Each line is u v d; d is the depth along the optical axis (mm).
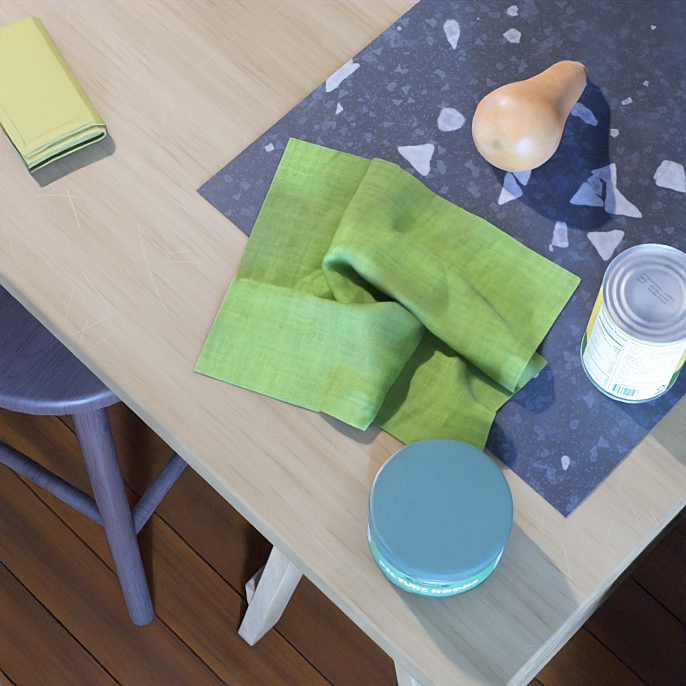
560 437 1190
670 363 1148
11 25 1308
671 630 1893
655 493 1175
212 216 1263
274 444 1184
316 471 1176
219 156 1285
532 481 1175
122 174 1277
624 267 1137
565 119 1265
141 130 1294
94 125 1275
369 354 1191
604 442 1189
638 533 1162
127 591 1821
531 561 1152
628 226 1265
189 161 1283
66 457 1966
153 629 1880
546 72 1280
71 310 1226
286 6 1347
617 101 1313
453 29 1339
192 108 1303
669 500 1173
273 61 1324
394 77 1318
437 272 1230
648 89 1319
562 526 1163
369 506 1107
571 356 1218
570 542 1158
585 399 1203
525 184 1279
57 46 1326
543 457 1183
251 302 1228
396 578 1126
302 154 1285
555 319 1229
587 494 1172
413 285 1218
